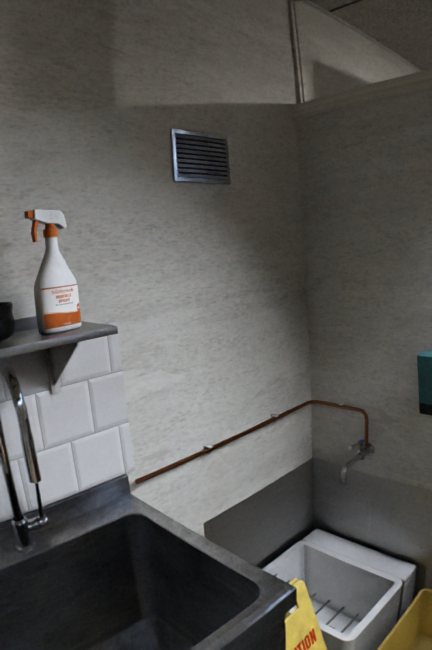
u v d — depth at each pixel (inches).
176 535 42.51
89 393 47.21
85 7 43.47
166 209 53.24
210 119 57.09
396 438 65.09
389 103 57.71
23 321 41.65
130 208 49.83
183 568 42.48
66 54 42.76
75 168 44.88
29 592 38.65
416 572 64.72
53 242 38.40
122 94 47.91
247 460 65.50
